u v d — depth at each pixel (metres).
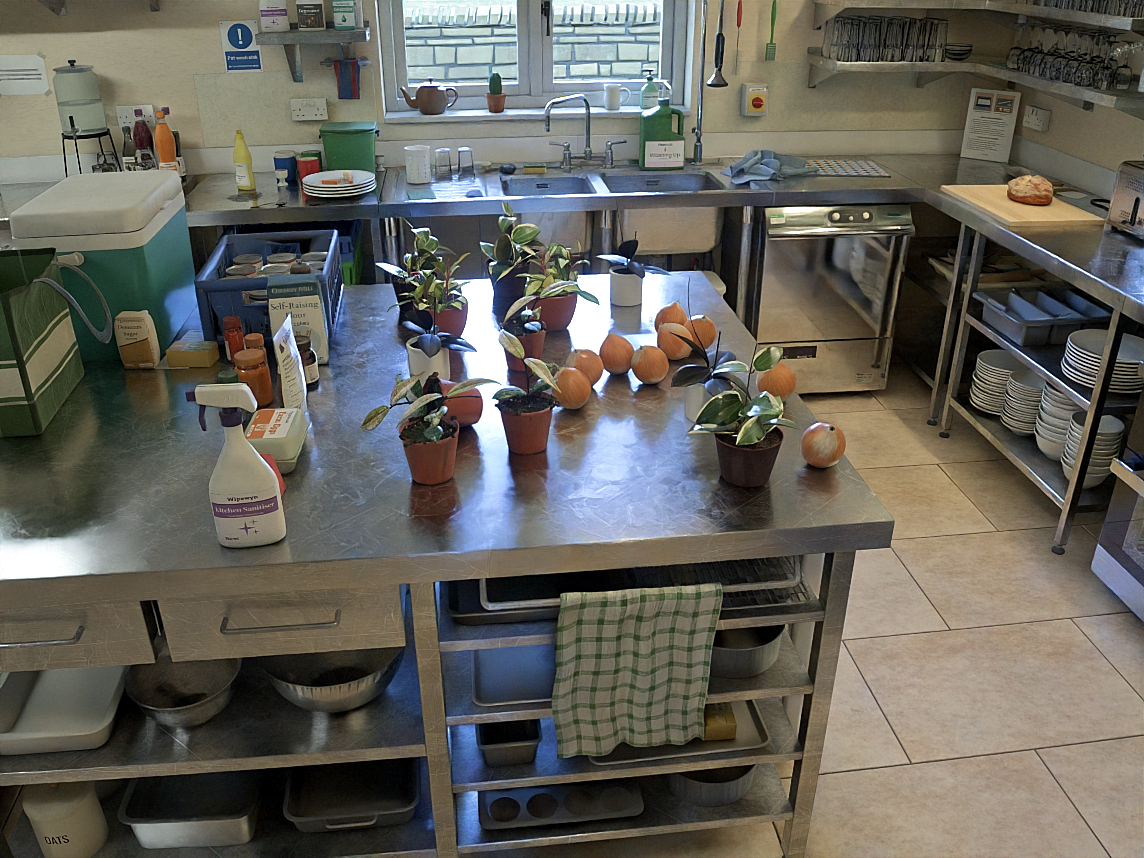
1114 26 2.987
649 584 1.759
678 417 1.929
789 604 1.705
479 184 3.872
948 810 2.160
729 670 1.793
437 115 4.018
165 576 1.469
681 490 1.675
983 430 3.485
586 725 1.677
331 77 3.900
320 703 1.714
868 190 3.704
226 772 2.035
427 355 1.971
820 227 3.701
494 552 1.520
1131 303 2.592
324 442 1.838
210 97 3.876
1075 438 3.018
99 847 1.848
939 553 3.081
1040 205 3.422
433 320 2.215
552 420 1.919
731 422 1.639
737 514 1.604
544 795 1.951
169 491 1.675
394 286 2.452
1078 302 3.425
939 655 2.639
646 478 1.712
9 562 1.480
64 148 3.705
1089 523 3.234
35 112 3.818
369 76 3.916
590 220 3.738
